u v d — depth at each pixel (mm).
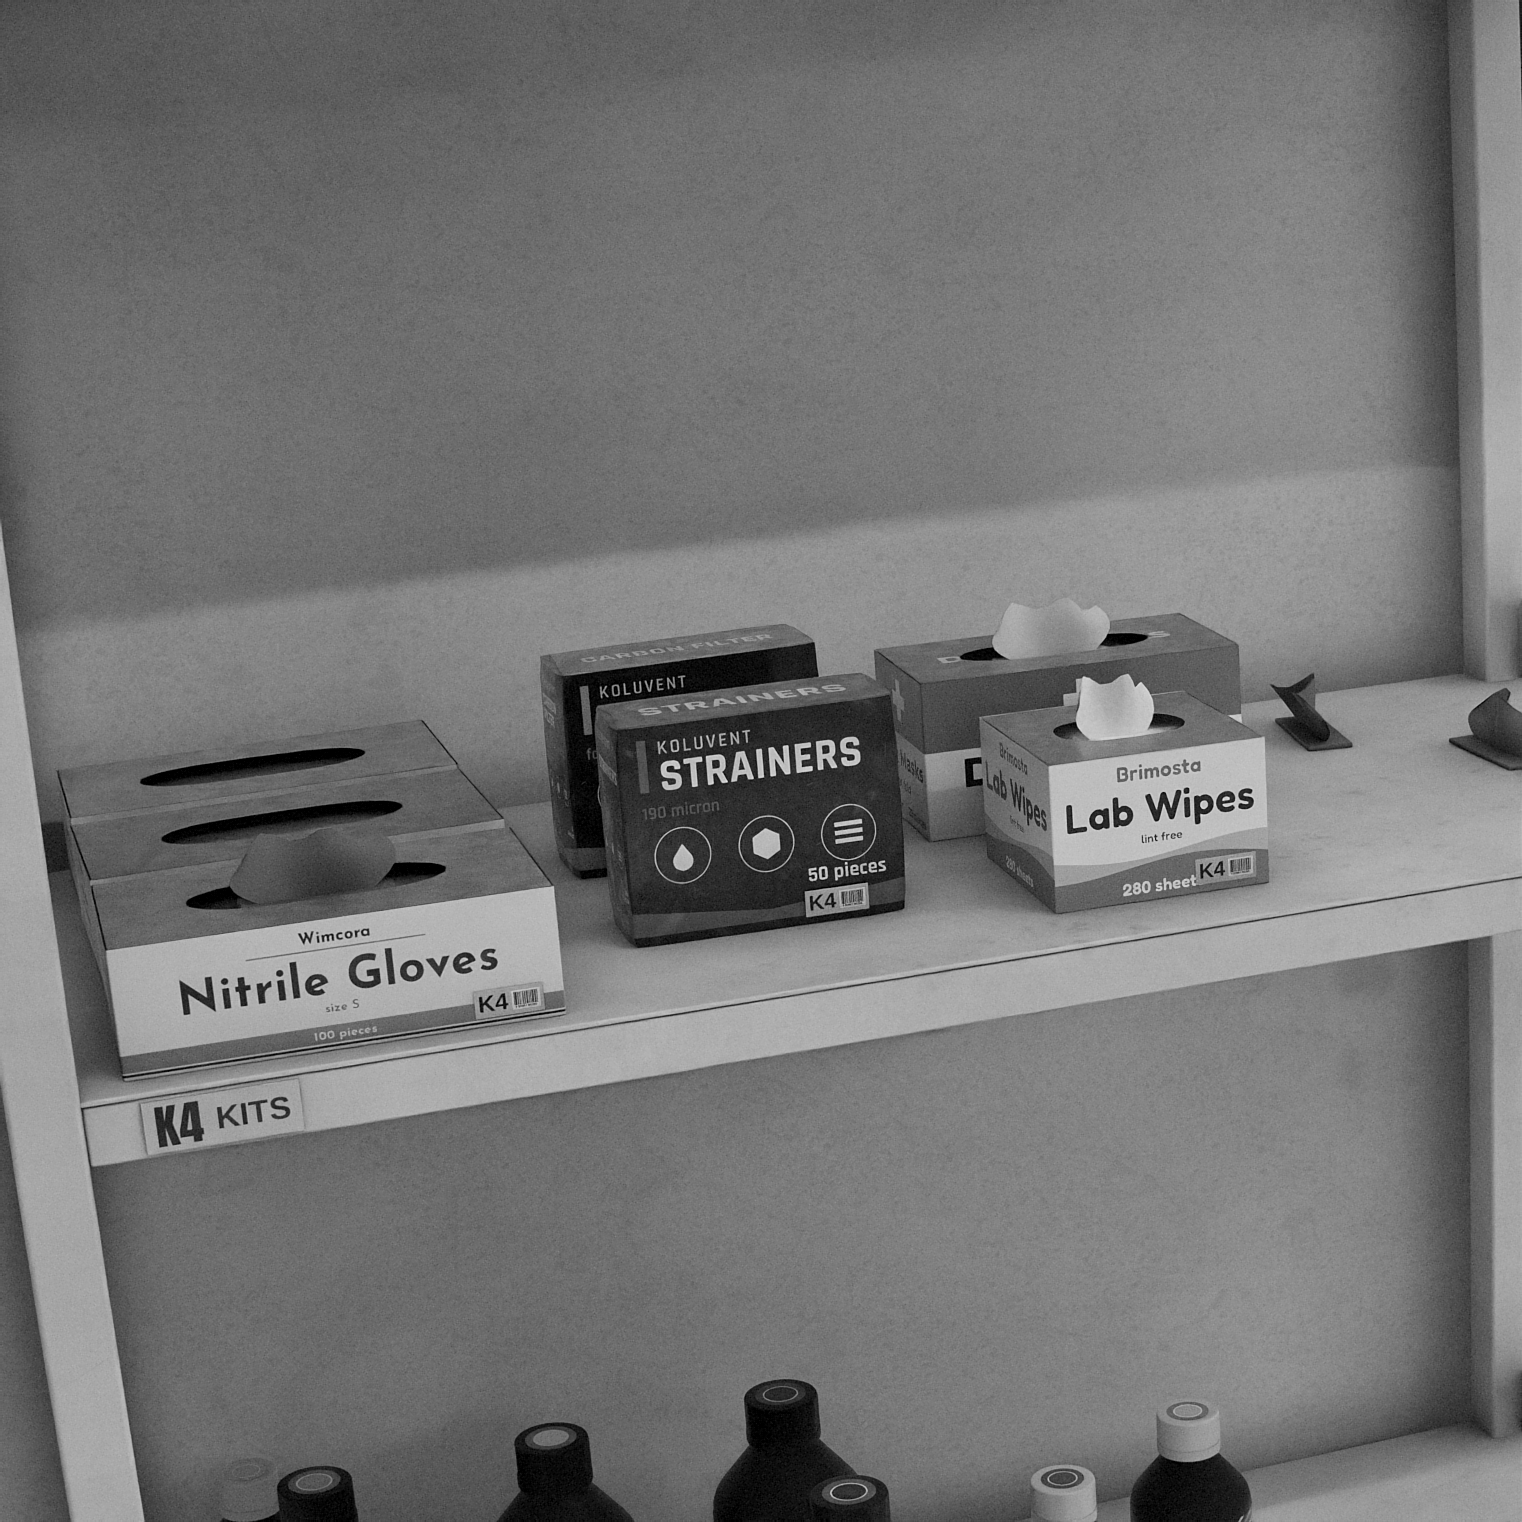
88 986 1657
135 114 1803
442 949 1542
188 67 1805
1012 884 1734
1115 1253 2185
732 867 1665
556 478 1933
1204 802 1685
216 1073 1516
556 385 1919
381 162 1853
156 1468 2007
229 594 1888
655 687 1775
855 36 1923
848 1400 2149
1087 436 2033
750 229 1932
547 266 1899
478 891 1549
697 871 1661
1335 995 2189
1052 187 1985
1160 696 1785
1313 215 2044
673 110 1899
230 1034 1520
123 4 1785
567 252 1901
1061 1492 1860
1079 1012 2131
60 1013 1472
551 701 1787
